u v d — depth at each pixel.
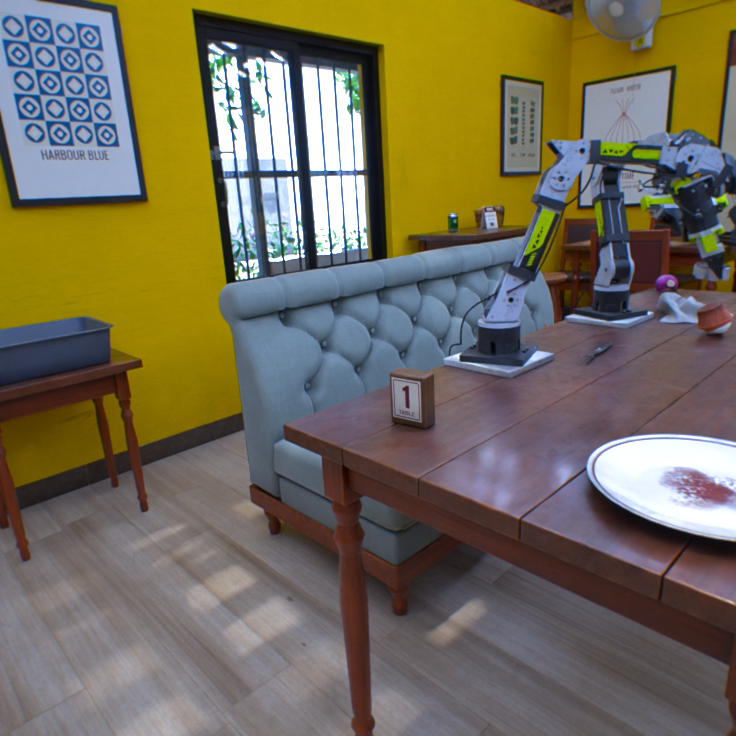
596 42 4.451
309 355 1.887
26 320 2.218
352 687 1.159
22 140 2.093
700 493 0.693
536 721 1.252
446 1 3.524
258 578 1.793
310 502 1.732
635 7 3.961
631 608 0.660
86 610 1.696
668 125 4.207
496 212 3.821
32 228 2.180
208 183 2.643
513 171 4.285
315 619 1.601
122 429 2.555
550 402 1.039
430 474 0.798
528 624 1.533
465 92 3.789
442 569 1.781
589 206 4.769
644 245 3.139
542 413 0.990
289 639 1.533
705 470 0.749
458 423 0.970
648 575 0.574
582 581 0.701
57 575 1.872
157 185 2.482
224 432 2.921
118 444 2.553
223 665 1.460
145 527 2.126
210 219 2.680
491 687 1.345
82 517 2.225
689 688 1.309
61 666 1.490
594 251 3.328
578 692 1.317
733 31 3.801
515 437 0.900
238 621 1.612
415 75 3.445
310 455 1.685
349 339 2.011
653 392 1.056
